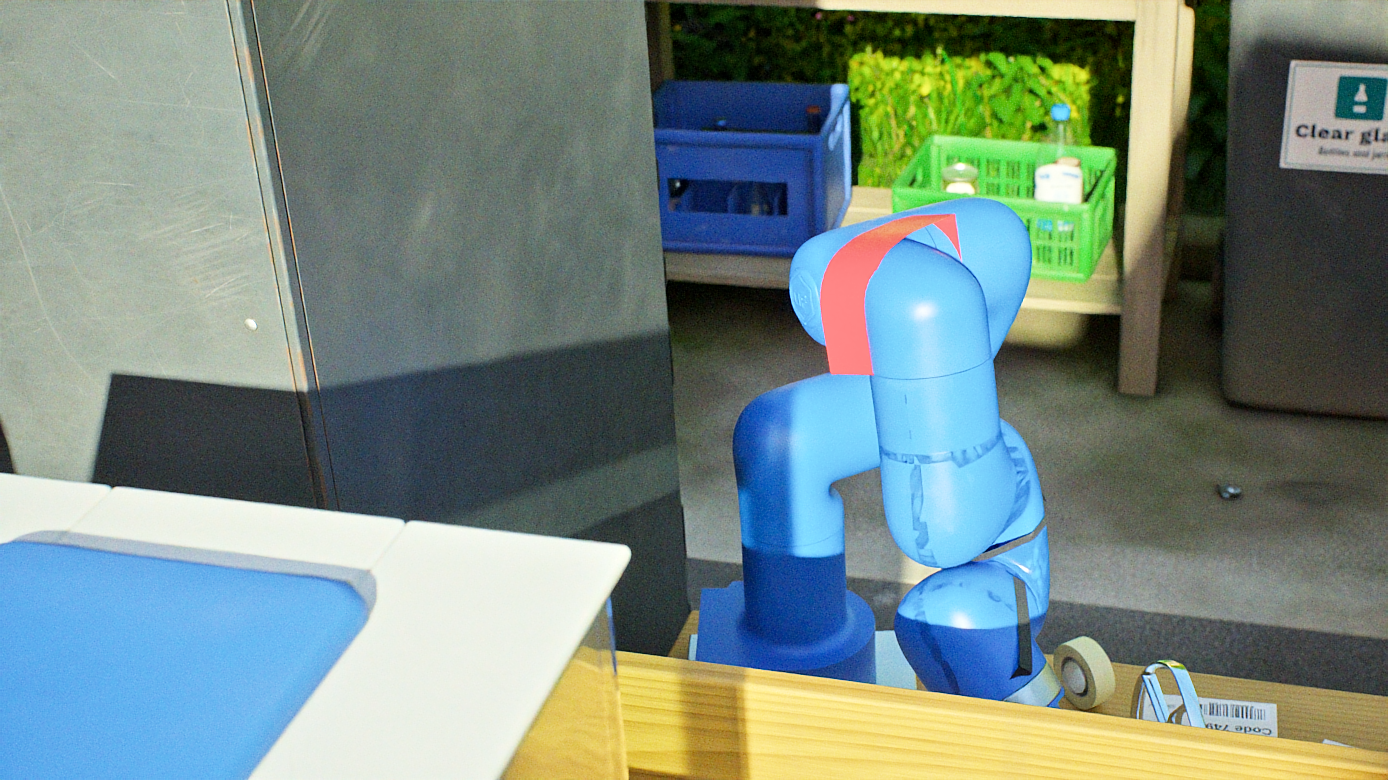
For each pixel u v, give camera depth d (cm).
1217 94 438.4
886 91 474.9
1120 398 390.7
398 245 120.1
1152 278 378.3
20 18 103.9
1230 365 378.3
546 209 142.7
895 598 335.2
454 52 125.1
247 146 103.7
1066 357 406.8
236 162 104.4
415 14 119.3
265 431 112.7
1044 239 390.7
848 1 369.8
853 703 112.0
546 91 140.6
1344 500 354.2
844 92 415.7
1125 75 488.2
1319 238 358.5
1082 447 375.2
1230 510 353.4
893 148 488.2
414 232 122.0
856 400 149.3
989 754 111.0
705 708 115.3
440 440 128.7
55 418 116.8
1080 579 337.3
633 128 159.1
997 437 127.7
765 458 147.7
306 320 109.9
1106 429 380.5
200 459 115.1
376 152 116.1
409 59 119.1
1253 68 344.4
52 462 118.5
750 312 432.7
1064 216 386.7
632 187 160.2
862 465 150.8
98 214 108.6
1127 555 342.8
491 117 131.7
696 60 481.2
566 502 152.5
